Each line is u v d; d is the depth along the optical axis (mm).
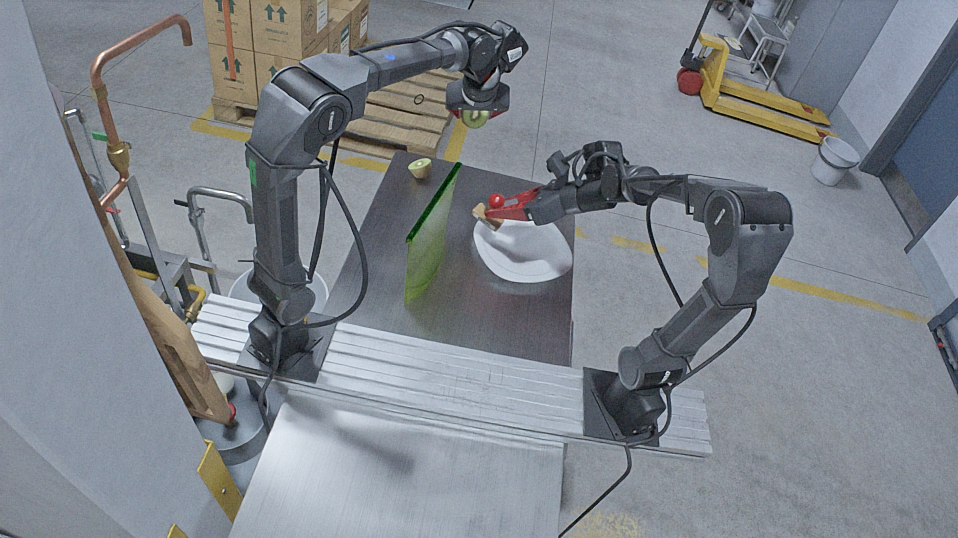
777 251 558
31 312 306
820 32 3744
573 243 1173
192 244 2133
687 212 626
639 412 767
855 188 3440
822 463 1900
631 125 3389
